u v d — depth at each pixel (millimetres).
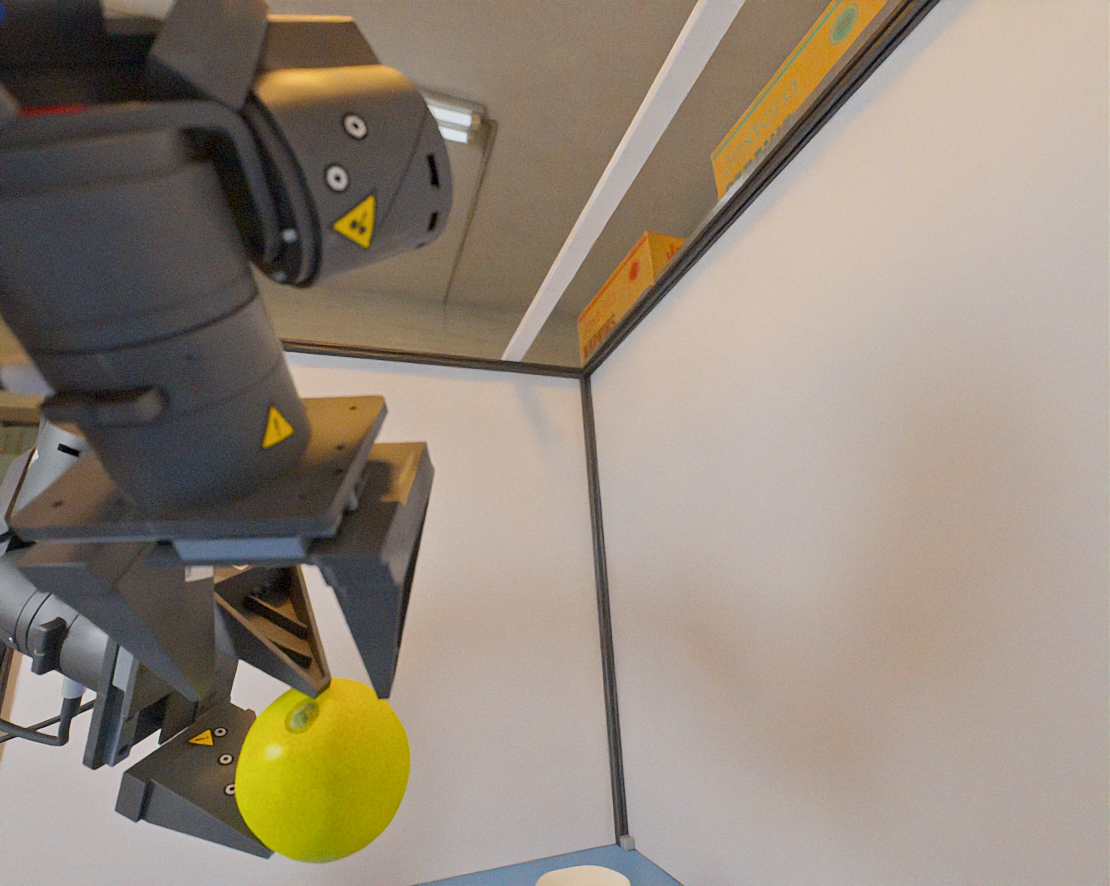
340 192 164
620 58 1801
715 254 814
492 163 2182
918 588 501
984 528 451
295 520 165
